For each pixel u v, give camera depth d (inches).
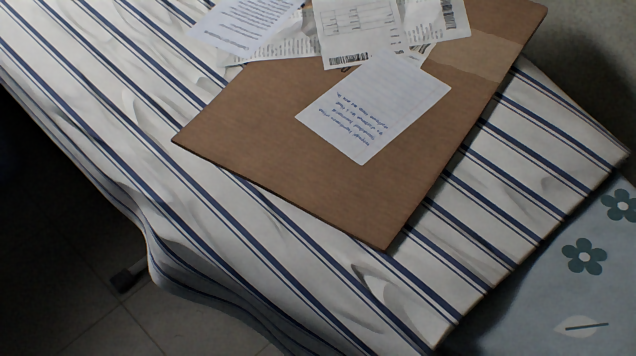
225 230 20.80
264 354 55.93
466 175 21.43
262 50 25.38
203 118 23.55
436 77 23.74
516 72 23.47
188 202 21.45
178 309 59.02
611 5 23.73
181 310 58.94
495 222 20.33
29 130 73.17
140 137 23.18
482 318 18.70
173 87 24.86
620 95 25.84
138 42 26.49
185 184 21.79
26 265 63.00
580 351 17.92
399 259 19.65
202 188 21.64
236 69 25.14
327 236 20.32
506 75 23.47
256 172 21.81
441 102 23.08
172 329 57.94
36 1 28.54
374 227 20.27
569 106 22.53
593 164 21.19
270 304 20.35
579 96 27.45
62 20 27.66
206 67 25.34
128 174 22.55
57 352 57.57
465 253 19.68
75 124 24.18
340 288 19.35
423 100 23.22
